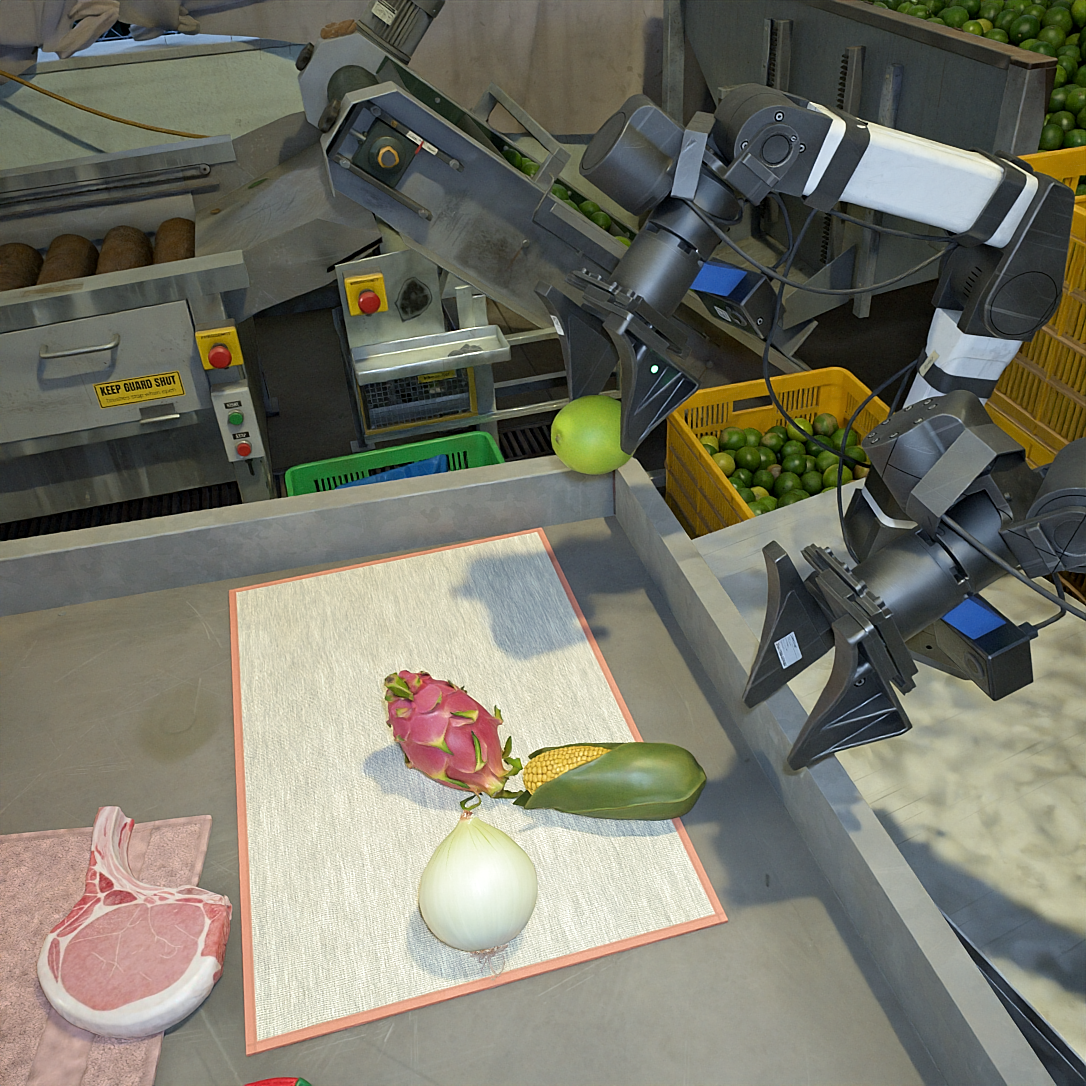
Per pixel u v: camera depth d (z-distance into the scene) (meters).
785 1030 0.682
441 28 3.085
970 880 0.837
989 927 0.803
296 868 0.802
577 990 0.712
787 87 2.396
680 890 0.767
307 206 2.213
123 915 0.745
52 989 0.704
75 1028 0.706
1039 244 0.807
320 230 1.876
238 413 1.909
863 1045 0.671
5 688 0.993
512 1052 0.680
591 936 0.741
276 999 0.716
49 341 1.802
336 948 0.745
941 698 0.999
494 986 0.716
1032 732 0.958
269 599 1.074
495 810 0.837
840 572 0.647
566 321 0.837
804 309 2.291
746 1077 0.659
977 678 0.721
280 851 0.816
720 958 0.726
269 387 3.030
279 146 2.512
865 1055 0.666
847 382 2.249
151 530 1.070
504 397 2.899
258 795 0.863
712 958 0.726
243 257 1.863
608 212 2.545
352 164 1.834
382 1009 0.706
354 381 2.025
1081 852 0.852
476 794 0.828
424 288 1.954
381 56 2.220
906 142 0.776
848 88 2.100
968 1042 0.612
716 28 2.737
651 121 0.747
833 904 0.755
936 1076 0.653
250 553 1.099
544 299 0.828
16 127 3.000
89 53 2.977
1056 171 1.411
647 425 0.827
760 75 2.551
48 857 0.824
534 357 3.090
